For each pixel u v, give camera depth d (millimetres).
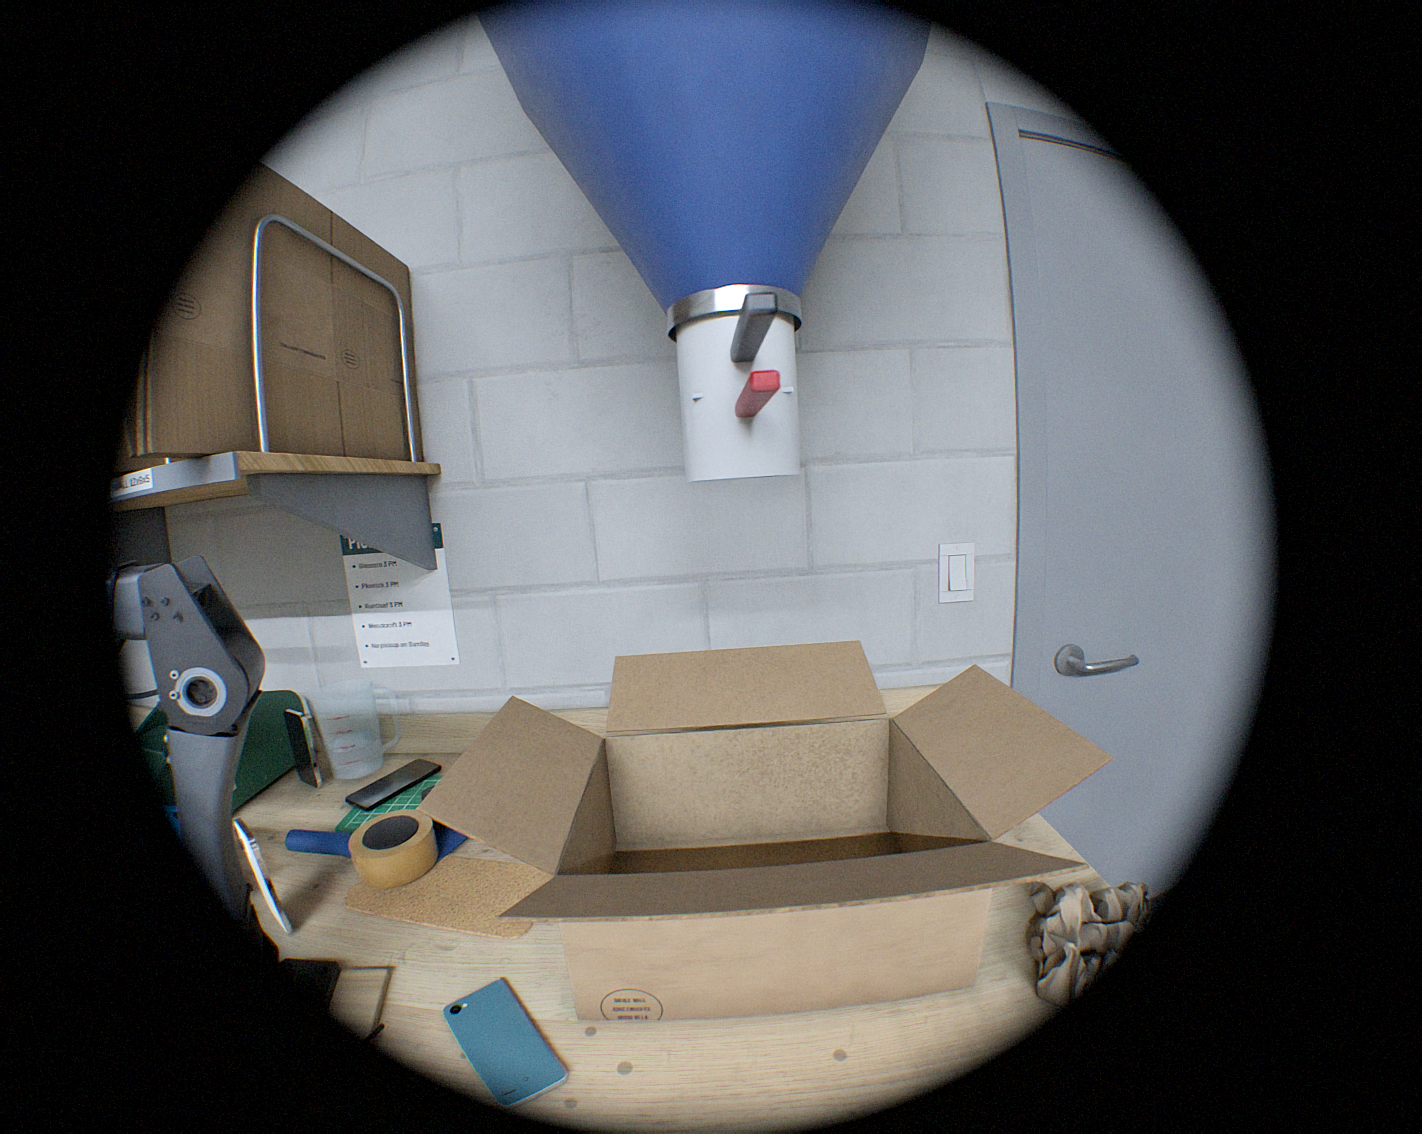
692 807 687
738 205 392
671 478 931
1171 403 904
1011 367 899
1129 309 879
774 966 421
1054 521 939
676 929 415
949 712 600
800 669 735
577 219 867
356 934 526
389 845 611
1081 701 990
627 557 951
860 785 682
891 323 891
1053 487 930
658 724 677
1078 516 937
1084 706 992
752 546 948
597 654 978
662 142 370
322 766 929
